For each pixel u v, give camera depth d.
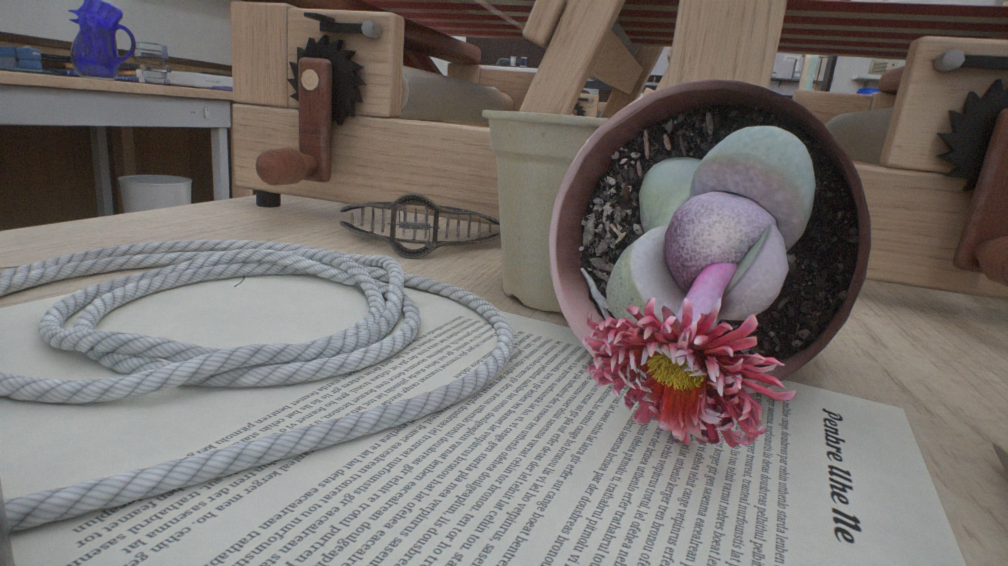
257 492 0.129
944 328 0.300
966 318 0.322
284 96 0.424
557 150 0.235
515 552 0.118
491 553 0.117
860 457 0.166
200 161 2.998
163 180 2.259
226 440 0.147
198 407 0.160
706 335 0.139
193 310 0.230
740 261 0.170
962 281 0.322
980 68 0.293
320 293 0.264
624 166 0.213
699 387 0.152
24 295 0.230
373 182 0.418
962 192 0.312
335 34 0.400
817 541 0.129
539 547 0.120
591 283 0.221
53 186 2.320
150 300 0.236
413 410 0.160
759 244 0.164
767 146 0.161
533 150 0.240
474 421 0.166
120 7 2.459
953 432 0.187
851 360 0.242
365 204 0.366
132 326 0.210
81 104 1.665
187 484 0.126
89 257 0.273
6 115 1.489
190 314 0.226
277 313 0.235
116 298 0.222
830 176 0.172
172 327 0.212
